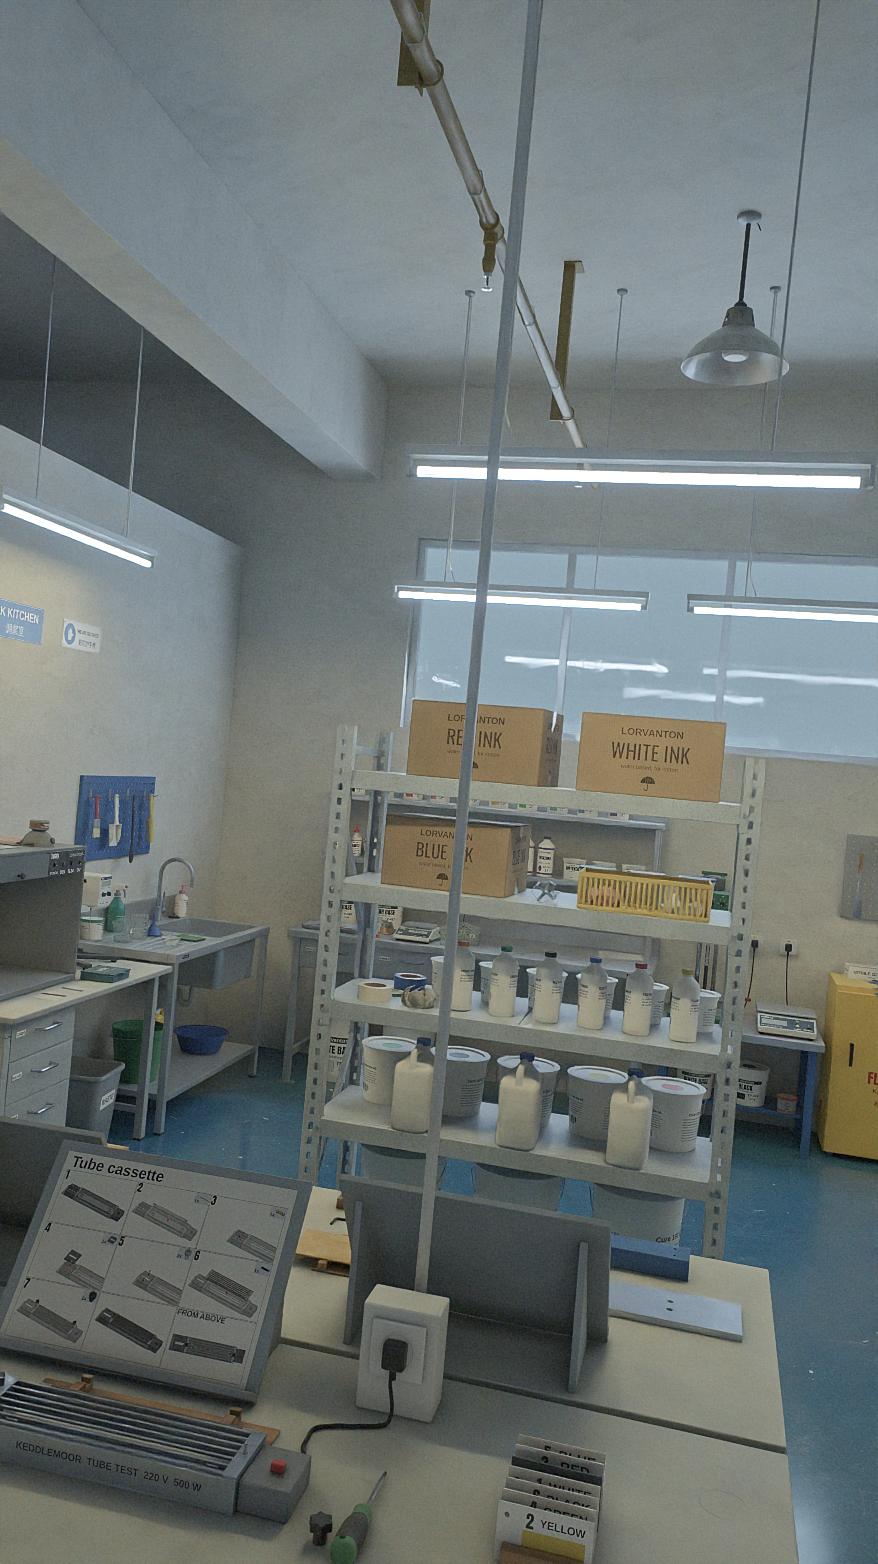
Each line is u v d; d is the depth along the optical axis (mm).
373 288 5822
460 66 3941
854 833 6657
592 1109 4095
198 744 7107
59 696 5593
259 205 5056
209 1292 1925
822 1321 4303
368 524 7335
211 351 5172
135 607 6221
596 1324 2101
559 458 3223
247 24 3825
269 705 7478
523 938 7048
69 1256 1992
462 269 5510
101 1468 1613
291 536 7452
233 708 7534
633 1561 1554
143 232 4297
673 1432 1862
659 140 4281
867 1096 6179
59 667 5572
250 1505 1574
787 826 6741
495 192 4759
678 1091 4079
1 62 3459
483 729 4008
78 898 5080
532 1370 2009
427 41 2718
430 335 6384
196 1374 1858
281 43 3907
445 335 6365
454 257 5389
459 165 3212
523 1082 3921
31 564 5284
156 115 4322
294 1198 1992
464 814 1936
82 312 6530
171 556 6563
